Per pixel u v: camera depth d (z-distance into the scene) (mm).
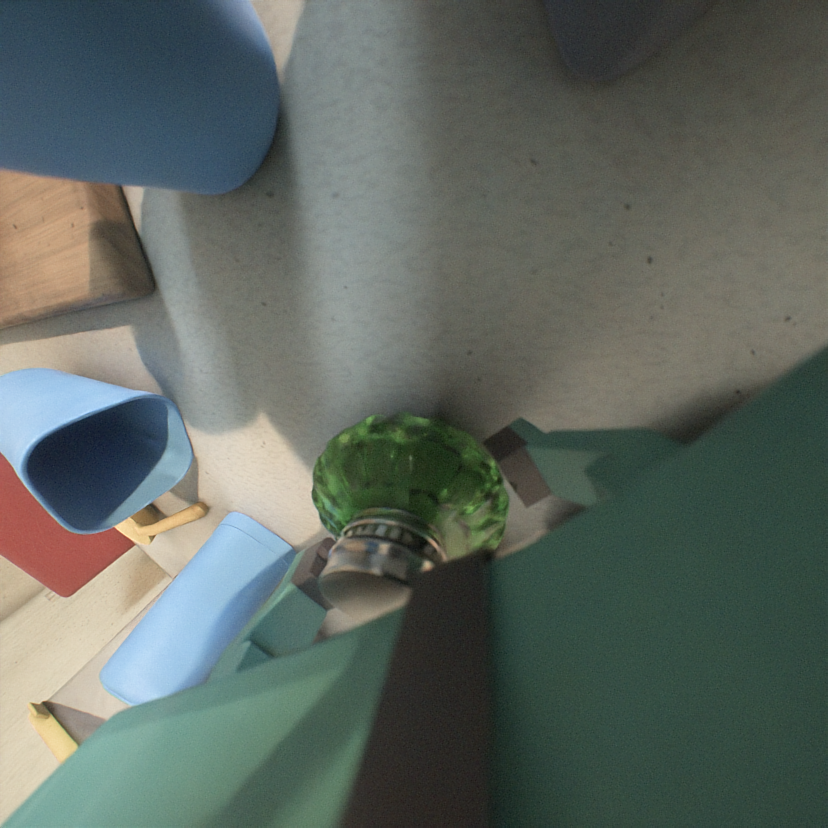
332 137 58
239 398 112
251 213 72
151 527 163
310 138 59
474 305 72
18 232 75
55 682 375
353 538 65
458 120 51
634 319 63
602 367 71
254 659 56
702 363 63
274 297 84
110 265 75
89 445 136
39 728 148
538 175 53
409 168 58
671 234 52
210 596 128
